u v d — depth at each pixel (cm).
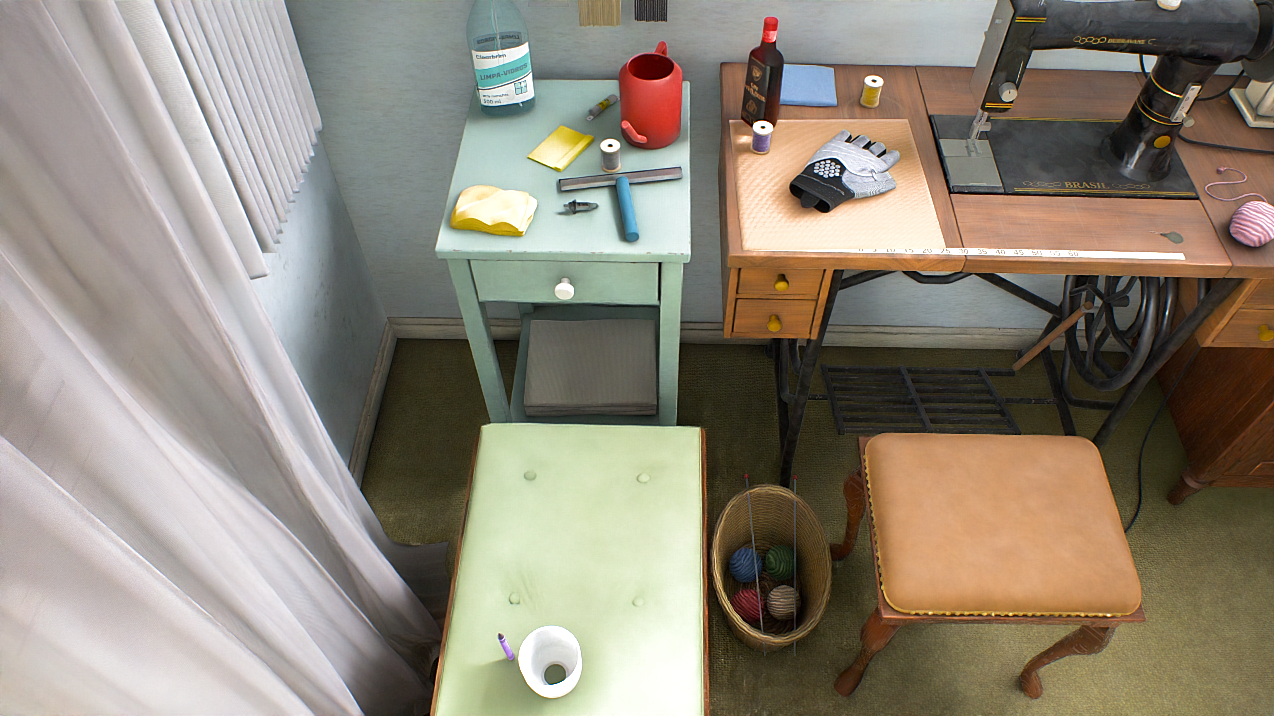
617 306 197.7
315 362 161.3
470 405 196.0
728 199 125.4
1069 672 159.6
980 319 197.7
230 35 106.7
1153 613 166.1
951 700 156.9
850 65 144.7
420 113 156.2
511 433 137.5
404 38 143.9
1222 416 160.7
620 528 126.7
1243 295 126.0
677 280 127.7
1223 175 128.4
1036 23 110.3
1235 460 162.2
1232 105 138.6
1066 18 110.5
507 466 133.5
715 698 157.5
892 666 160.7
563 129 137.7
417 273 190.5
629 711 111.5
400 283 193.3
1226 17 109.2
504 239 123.7
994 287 189.0
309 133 135.1
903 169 129.0
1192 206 124.5
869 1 136.4
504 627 118.0
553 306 190.1
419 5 139.0
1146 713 155.0
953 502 131.0
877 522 132.3
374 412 191.6
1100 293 158.8
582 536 126.0
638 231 124.5
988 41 117.9
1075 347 168.7
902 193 125.9
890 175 124.3
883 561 128.3
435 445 189.8
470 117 140.1
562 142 135.8
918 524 128.8
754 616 160.7
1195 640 162.8
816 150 131.7
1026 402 182.7
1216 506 179.6
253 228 119.2
